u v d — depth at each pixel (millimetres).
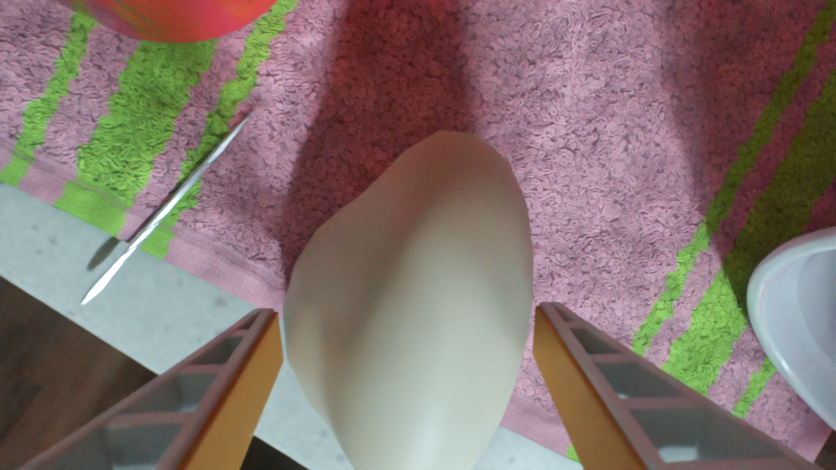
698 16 117
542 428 123
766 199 122
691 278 123
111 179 109
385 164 114
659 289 122
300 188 112
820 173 123
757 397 127
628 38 116
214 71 108
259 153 111
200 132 109
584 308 121
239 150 110
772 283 107
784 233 124
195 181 109
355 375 72
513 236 78
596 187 119
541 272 119
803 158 122
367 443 71
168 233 110
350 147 113
